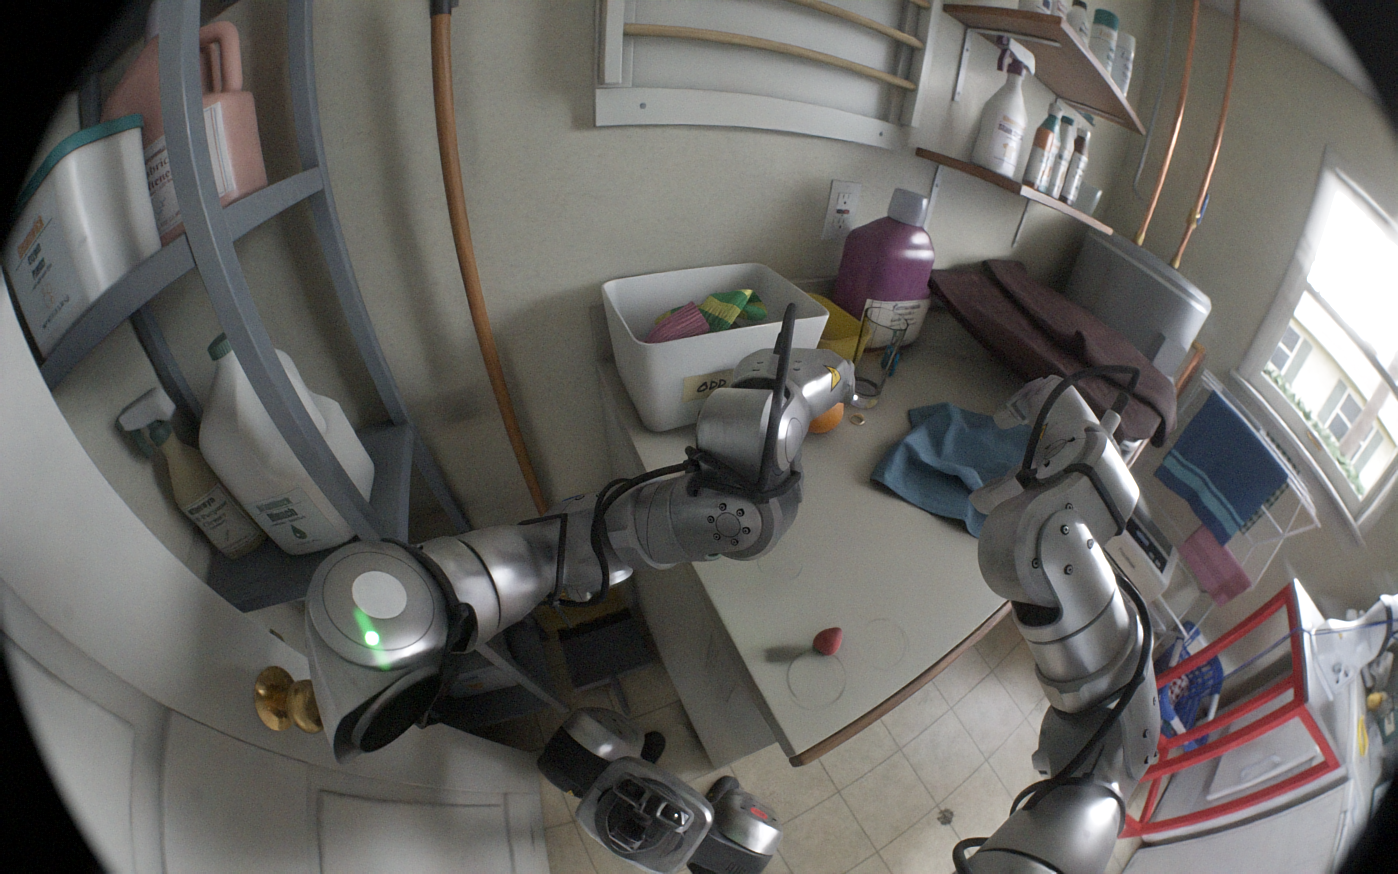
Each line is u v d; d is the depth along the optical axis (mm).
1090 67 336
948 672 1142
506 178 408
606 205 496
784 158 549
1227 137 419
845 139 539
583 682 1069
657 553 268
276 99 171
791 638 359
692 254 607
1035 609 181
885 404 620
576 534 285
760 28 378
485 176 393
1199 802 408
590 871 682
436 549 189
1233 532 642
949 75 511
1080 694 134
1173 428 597
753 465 226
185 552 239
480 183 396
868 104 514
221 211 111
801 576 406
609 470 848
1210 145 504
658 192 514
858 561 422
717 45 381
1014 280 811
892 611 381
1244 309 636
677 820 298
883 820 816
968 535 452
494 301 512
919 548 437
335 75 202
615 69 335
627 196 500
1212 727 491
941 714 1041
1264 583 635
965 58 482
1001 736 964
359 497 314
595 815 291
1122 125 518
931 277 669
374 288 405
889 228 583
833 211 648
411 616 140
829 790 891
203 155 75
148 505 181
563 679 1069
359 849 202
